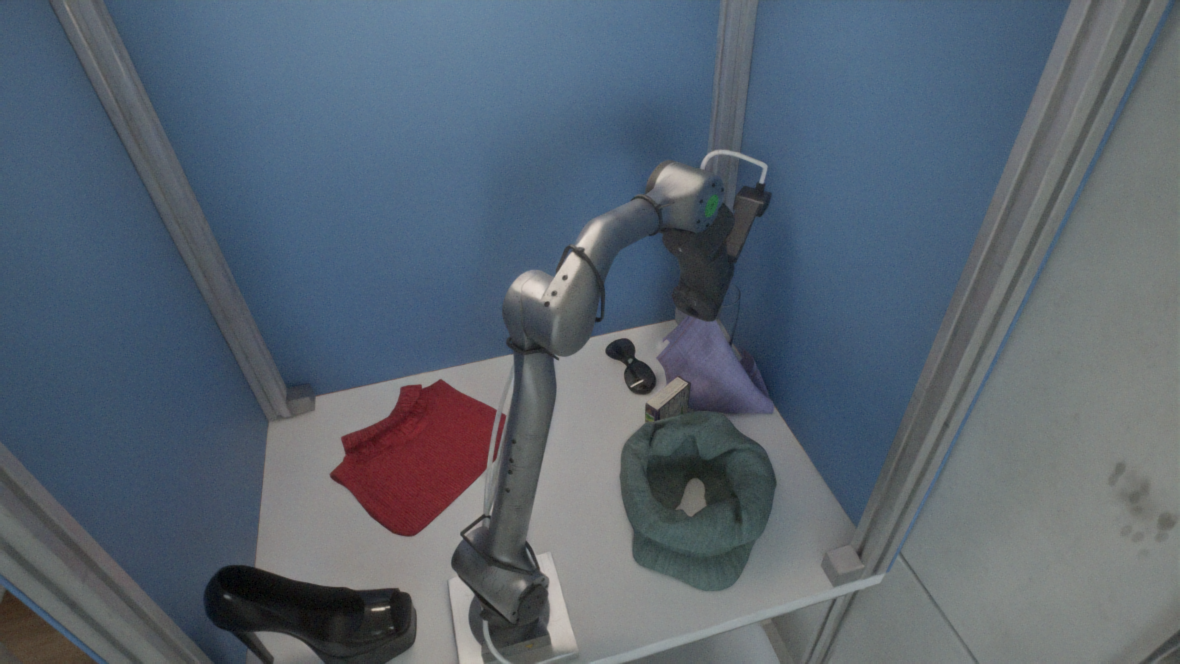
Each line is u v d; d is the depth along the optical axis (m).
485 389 1.213
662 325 1.328
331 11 0.832
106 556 0.543
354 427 1.156
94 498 0.612
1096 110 0.483
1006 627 0.786
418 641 0.875
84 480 0.603
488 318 1.210
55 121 0.681
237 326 1.035
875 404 0.863
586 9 0.914
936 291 0.710
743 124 1.053
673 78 1.013
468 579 0.801
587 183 1.089
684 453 1.017
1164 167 0.508
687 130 1.076
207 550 0.823
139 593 0.579
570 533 0.988
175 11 0.786
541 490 1.046
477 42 0.903
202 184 0.923
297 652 0.869
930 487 0.791
